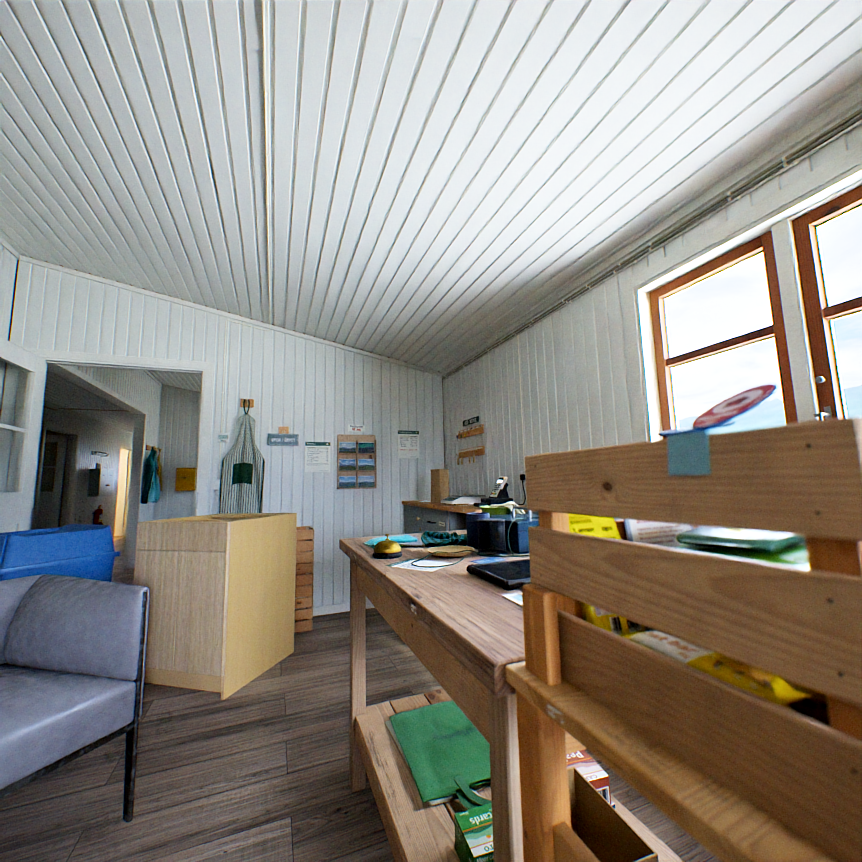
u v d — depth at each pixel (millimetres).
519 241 1976
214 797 1385
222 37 1259
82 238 2532
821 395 1268
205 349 3240
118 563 5829
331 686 2128
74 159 1872
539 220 1821
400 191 1772
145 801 1374
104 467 7883
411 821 977
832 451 224
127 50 1342
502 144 1479
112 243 2542
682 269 1668
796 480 239
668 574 315
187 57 1341
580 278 2176
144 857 1165
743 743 262
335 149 1606
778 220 1361
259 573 2317
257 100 1449
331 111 1449
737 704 266
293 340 3501
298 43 1249
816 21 1019
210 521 2184
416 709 1416
